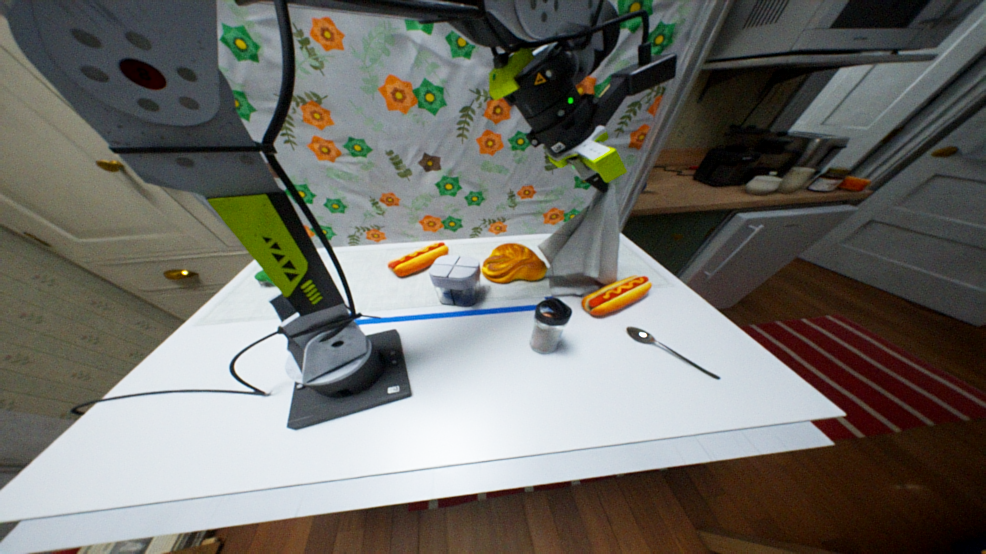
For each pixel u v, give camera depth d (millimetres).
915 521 815
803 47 733
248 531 826
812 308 1586
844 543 780
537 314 329
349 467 287
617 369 380
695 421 319
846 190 991
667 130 517
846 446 986
